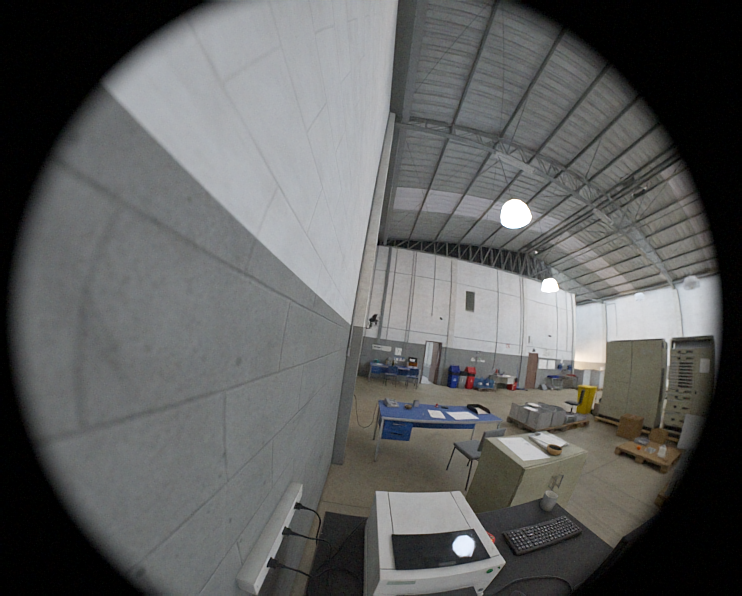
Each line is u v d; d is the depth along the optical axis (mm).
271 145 229
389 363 7636
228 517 197
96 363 65
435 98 2379
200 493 155
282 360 462
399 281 8561
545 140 2493
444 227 7393
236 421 270
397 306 8408
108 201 56
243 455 282
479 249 8880
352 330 2112
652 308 4169
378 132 1646
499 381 7695
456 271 8532
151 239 106
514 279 8486
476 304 8348
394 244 8850
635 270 4403
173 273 140
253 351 324
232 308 251
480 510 993
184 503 122
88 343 59
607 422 2384
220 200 178
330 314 982
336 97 381
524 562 235
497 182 4520
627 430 1490
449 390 6939
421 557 291
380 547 297
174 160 97
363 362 8112
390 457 2228
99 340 69
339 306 1219
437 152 3915
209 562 111
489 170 4164
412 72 1684
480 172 4302
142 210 88
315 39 158
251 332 312
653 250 2845
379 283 8565
